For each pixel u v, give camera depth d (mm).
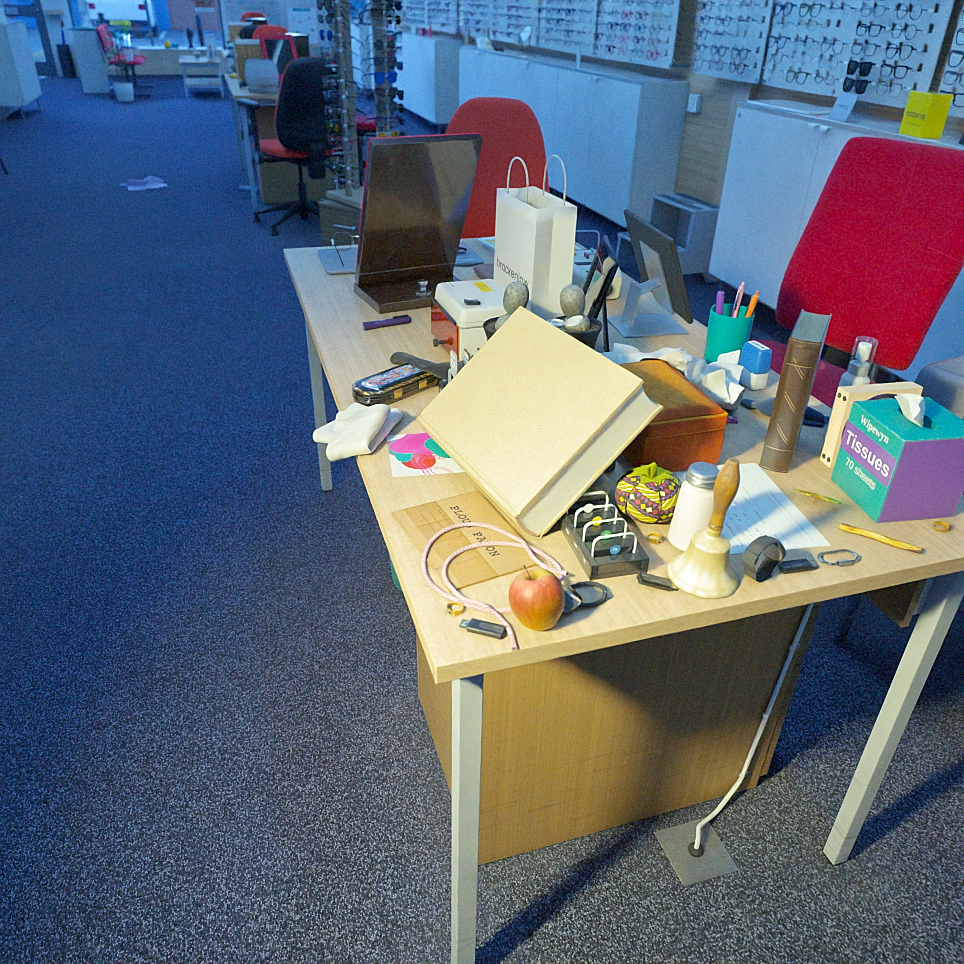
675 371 1216
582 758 1329
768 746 1491
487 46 6673
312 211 5115
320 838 1438
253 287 4098
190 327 3591
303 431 2769
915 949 1296
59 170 6550
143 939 1278
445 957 1266
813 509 1073
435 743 1607
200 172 6630
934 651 1148
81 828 1443
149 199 5738
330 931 1296
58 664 1790
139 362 3242
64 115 9316
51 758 1572
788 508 1072
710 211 4110
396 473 1124
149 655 1821
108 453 2604
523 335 1126
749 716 1419
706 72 4046
